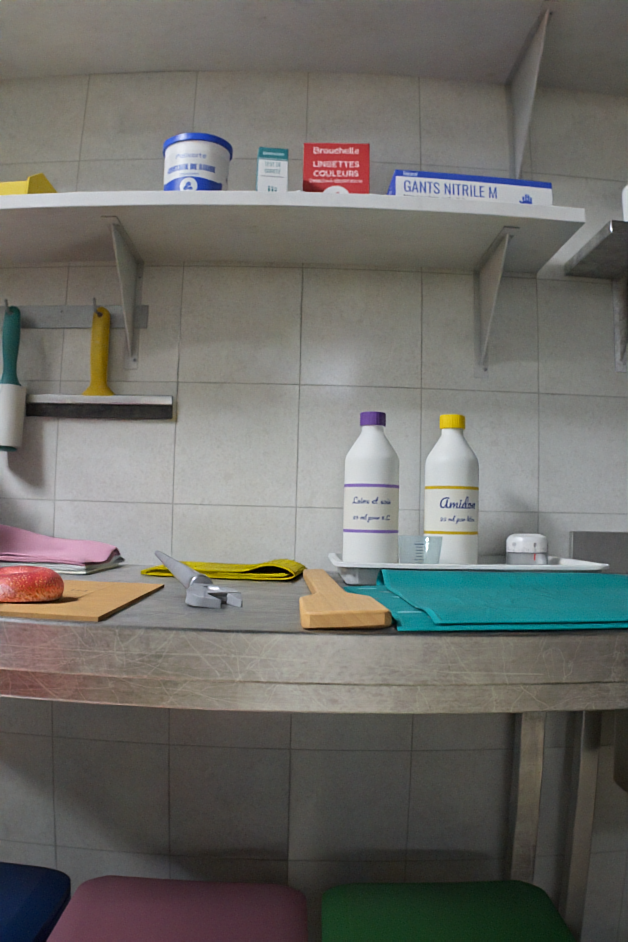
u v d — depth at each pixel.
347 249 1.216
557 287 1.294
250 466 1.272
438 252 1.213
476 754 1.249
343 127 1.307
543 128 1.311
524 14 1.097
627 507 1.274
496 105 1.312
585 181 1.306
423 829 1.241
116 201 1.041
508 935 0.806
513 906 0.877
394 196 1.044
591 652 0.571
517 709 0.602
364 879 1.235
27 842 1.233
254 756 1.246
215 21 1.154
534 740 1.167
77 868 1.231
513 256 1.211
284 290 1.289
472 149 1.307
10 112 1.304
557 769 1.248
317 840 1.238
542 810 1.244
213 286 1.288
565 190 1.304
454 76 1.302
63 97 1.307
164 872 1.233
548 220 1.049
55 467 1.269
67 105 1.306
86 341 1.282
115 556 1.173
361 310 1.288
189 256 1.264
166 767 1.243
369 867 1.236
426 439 1.277
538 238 1.123
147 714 1.248
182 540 1.265
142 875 1.232
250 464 1.272
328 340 1.285
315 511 1.269
